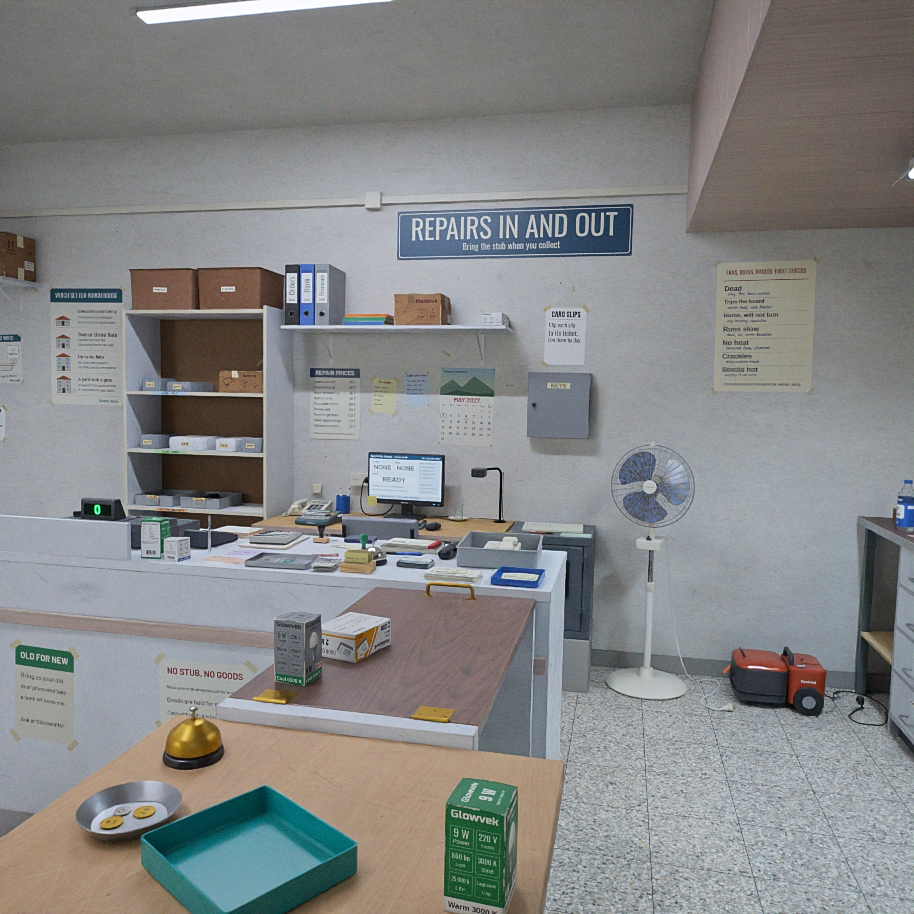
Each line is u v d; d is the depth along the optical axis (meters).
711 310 3.861
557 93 3.722
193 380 4.502
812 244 3.737
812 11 1.663
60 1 2.935
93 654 2.321
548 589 2.026
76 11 3.010
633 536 4.030
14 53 3.399
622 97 3.755
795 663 3.607
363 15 2.996
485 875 0.795
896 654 3.271
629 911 2.141
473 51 3.288
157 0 2.912
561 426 3.996
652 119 3.852
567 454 4.072
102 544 2.285
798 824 2.602
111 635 2.302
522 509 4.147
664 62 3.358
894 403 3.712
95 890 0.832
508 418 4.125
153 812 0.977
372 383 4.276
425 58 3.366
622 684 3.766
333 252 4.267
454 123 4.068
